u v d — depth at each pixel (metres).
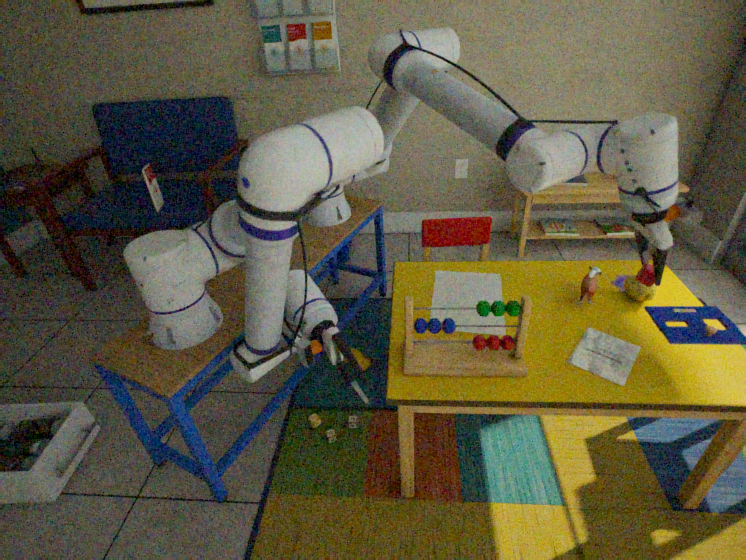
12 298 2.329
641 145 0.740
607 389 0.973
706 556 1.107
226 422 1.556
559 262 1.424
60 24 2.170
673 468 1.307
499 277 1.371
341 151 0.697
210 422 1.560
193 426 1.113
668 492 1.248
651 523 1.180
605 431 1.427
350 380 0.981
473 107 0.906
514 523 1.201
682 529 1.163
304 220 1.750
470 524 1.206
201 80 2.275
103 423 1.583
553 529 1.181
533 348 1.098
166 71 2.262
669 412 0.984
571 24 2.002
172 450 1.320
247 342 0.997
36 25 2.182
